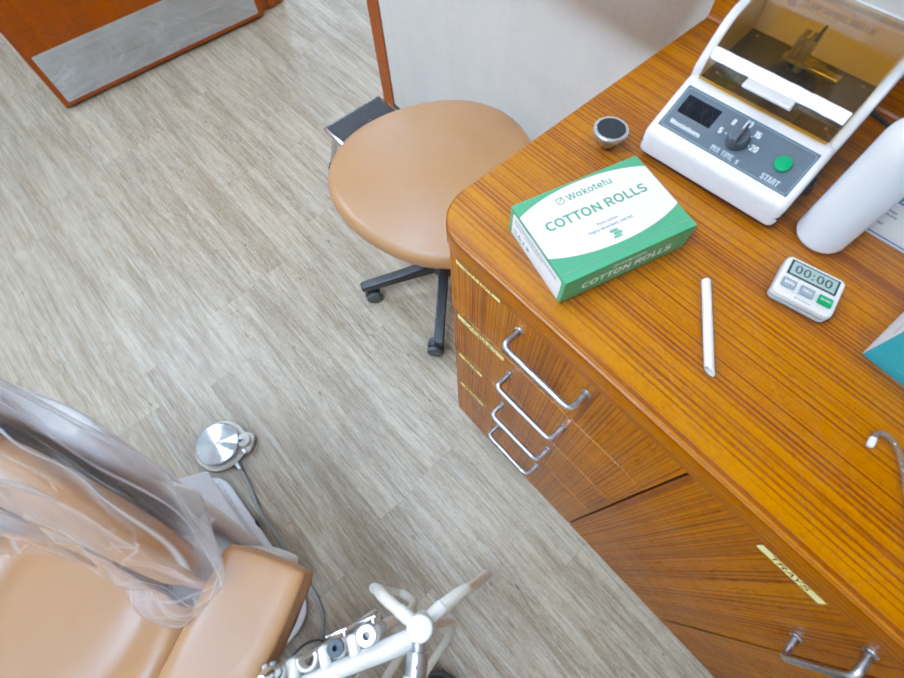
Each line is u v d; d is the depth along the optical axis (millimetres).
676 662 1202
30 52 1864
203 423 1479
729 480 504
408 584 1285
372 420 1476
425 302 1649
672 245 608
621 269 596
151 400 1513
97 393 1525
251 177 1900
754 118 619
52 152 1974
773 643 700
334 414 1486
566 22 1080
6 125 2045
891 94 710
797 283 581
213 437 1415
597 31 1036
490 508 1363
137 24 2024
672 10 891
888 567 467
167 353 1581
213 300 1664
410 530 1342
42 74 1934
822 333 574
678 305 593
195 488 1140
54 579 864
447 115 1272
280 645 717
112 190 1882
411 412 1485
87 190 1884
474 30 1318
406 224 1127
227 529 844
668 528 730
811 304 570
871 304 590
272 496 1385
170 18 2086
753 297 596
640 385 549
